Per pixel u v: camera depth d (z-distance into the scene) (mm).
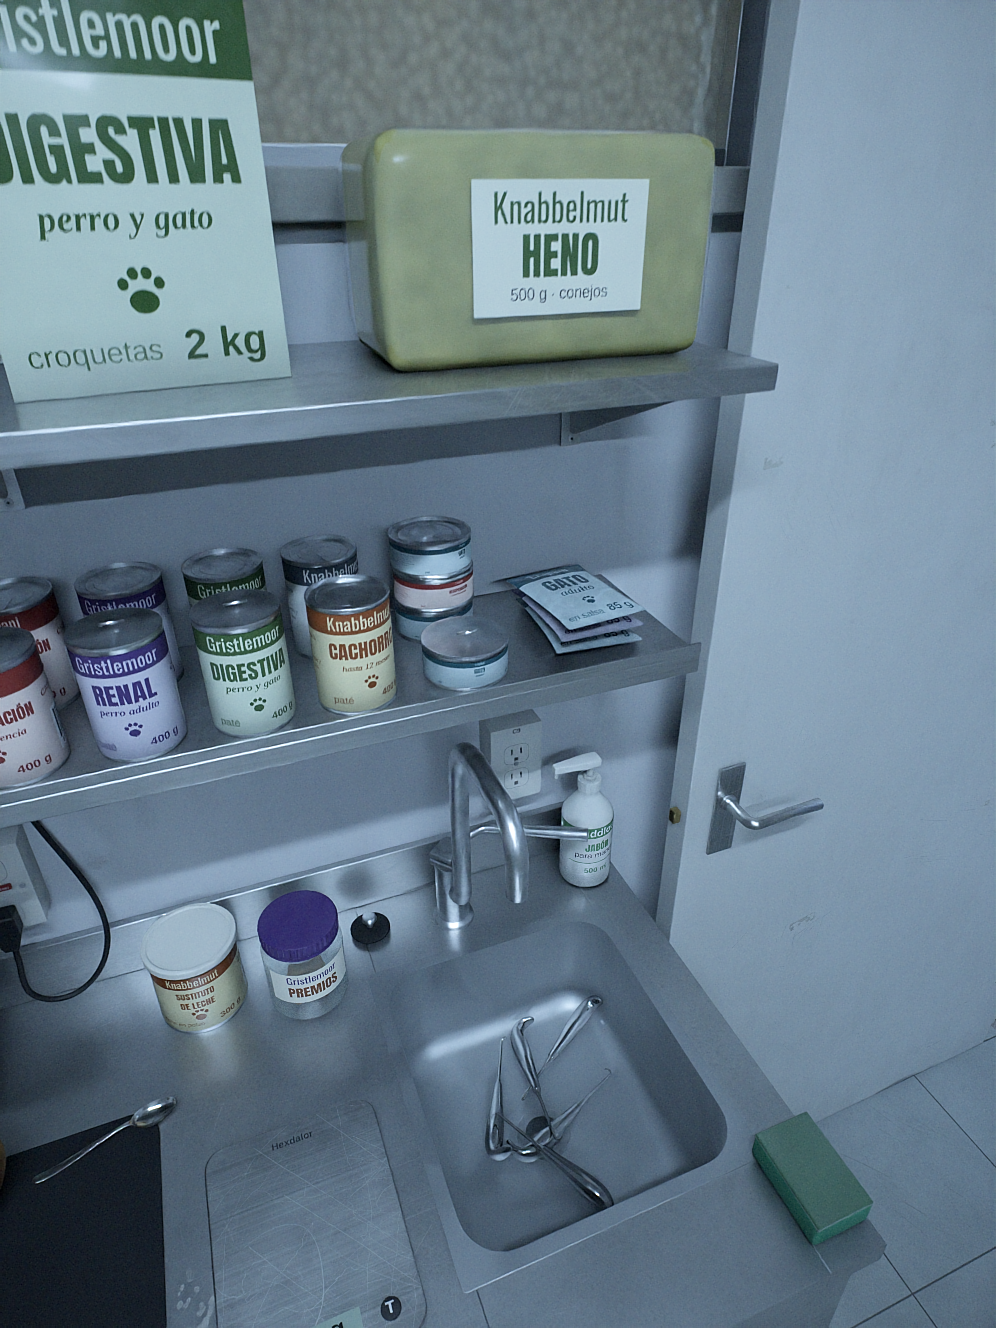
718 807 1113
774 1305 718
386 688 750
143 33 497
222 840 999
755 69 840
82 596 728
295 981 924
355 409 559
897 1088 1832
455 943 1061
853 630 1058
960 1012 1782
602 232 620
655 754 1212
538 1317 709
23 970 911
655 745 1203
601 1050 1091
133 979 1015
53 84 486
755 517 906
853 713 1140
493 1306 716
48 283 529
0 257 514
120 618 676
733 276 901
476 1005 1094
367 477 854
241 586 763
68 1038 945
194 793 953
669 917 1210
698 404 960
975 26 737
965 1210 1613
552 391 606
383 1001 984
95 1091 889
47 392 561
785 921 1327
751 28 820
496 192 582
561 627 839
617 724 1155
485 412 594
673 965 1029
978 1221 1596
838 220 775
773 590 969
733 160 876
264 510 830
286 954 907
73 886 952
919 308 859
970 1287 1501
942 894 1494
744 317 805
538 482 930
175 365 586
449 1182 945
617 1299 720
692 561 1067
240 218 562
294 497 835
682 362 674
